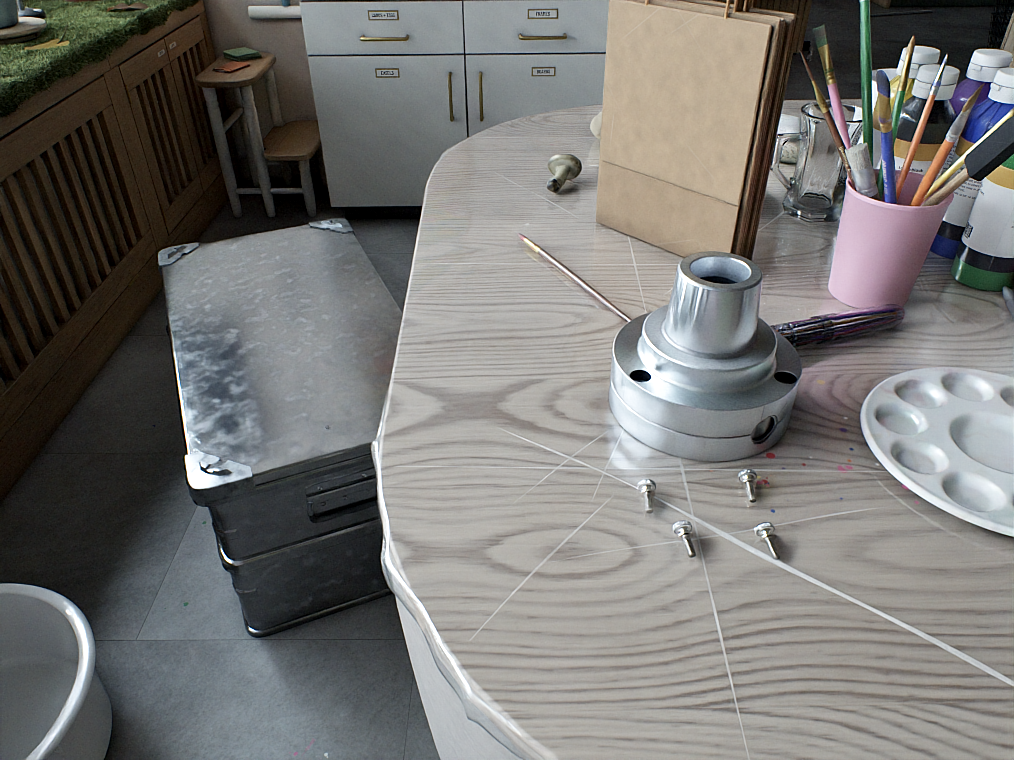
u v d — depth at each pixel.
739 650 0.382
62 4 2.207
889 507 0.461
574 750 0.342
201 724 1.143
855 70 4.067
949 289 0.673
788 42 0.589
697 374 0.479
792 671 0.373
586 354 0.596
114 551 1.417
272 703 1.170
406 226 2.546
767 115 0.618
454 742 0.456
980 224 0.648
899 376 0.553
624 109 0.701
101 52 1.863
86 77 1.827
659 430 0.493
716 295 0.463
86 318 1.821
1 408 1.517
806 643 0.385
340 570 1.258
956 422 0.514
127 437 1.681
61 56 1.716
